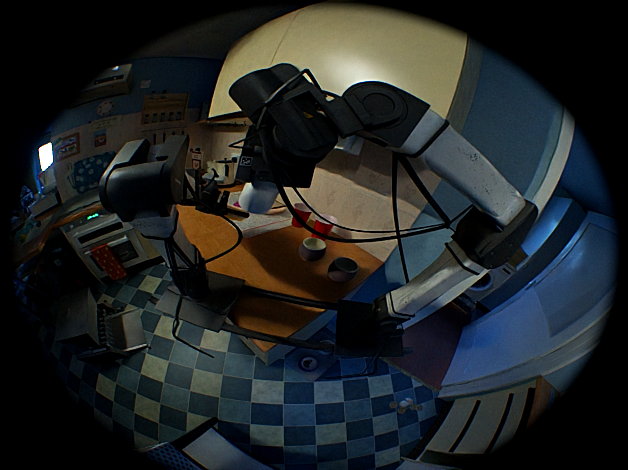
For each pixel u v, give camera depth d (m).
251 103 0.098
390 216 0.636
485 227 0.175
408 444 0.399
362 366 1.056
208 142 1.348
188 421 0.407
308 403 0.754
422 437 0.436
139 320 0.865
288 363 0.996
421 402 0.758
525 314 0.680
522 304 0.801
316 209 0.870
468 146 0.100
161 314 1.006
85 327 0.347
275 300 0.478
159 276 1.279
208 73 0.658
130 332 0.750
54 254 0.366
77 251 0.579
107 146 0.586
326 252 0.716
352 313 0.464
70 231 0.474
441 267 0.236
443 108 0.162
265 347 0.355
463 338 1.283
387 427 0.582
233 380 0.791
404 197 0.565
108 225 0.756
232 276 0.511
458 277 0.221
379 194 0.624
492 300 1.559
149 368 0.620
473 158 0.107
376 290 0.843
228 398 0.666
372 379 0.962
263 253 0.630
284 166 0.191
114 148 0.659
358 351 0.365
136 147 0.110
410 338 1.324
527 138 0.168
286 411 0.676
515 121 0.162
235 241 0.650
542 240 0.938
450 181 0.141
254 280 0.520
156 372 0.623
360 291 0.920
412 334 1.364
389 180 0.571
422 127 0.095
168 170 0.121
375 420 0.648
